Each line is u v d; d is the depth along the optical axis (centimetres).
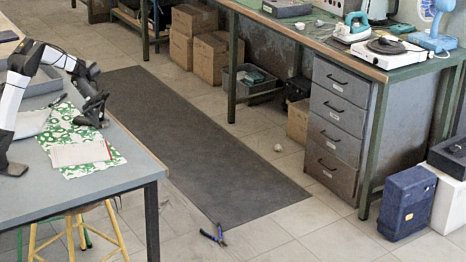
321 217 321.5
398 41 299.7
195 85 461.2
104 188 204.5
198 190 338.9
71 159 218.4
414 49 290.6
